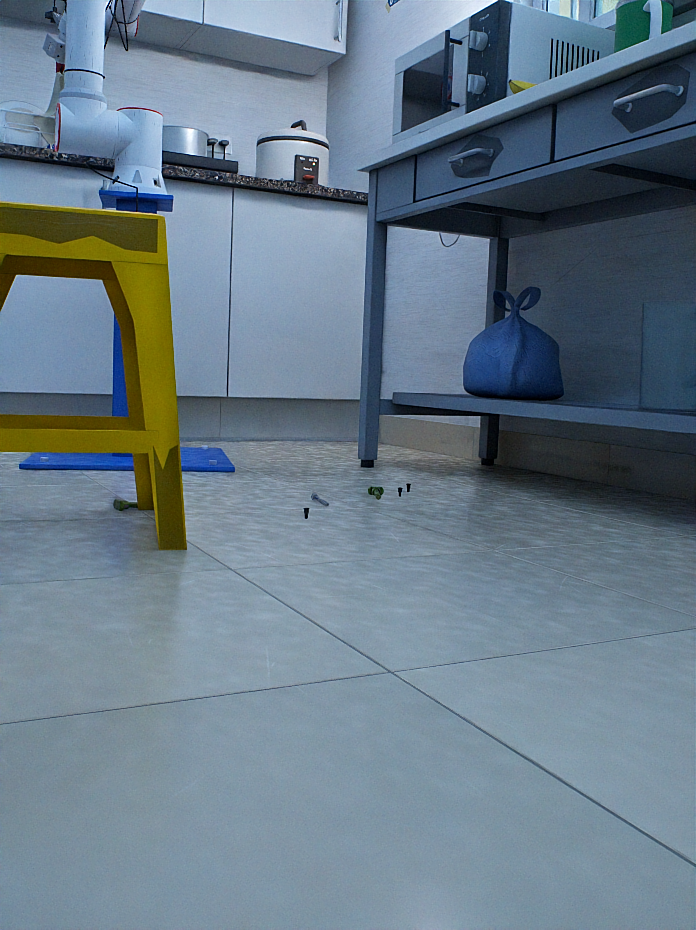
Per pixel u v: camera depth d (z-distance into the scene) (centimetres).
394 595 99.5
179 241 276.0
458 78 199.4
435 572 111.9
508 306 249.8
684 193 185.0
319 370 302.7
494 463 255.2
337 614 90.8
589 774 55.7
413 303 295.7
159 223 117.1
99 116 211.3
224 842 46.0
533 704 67.6
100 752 56.1
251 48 320.1
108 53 313.2
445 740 60.3
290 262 293.7
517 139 173.3
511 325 208.7
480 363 209.0
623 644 84.0
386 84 310.3
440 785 53.6
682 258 193.7
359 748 58.5
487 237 243.2
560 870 44.5
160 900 40.7
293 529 138.1
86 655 74.7
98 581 100.3
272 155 306.1
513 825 49.0
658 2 176.8
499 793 52.8
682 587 108.6
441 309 280.6
